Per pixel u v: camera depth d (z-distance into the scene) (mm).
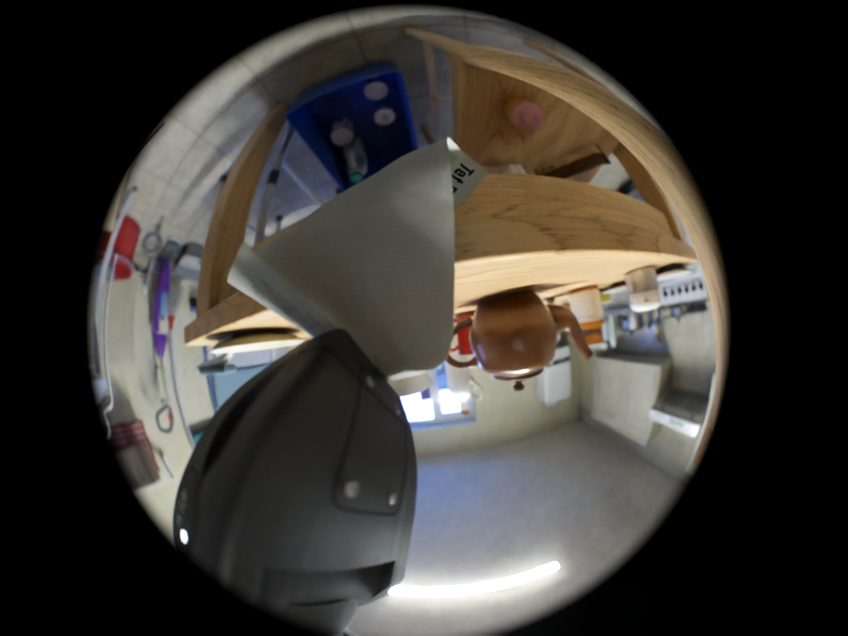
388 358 110
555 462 1425
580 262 111
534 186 131
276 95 175
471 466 1921
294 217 857
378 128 447
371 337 112
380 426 65
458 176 101
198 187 325
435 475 1894
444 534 975
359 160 504
